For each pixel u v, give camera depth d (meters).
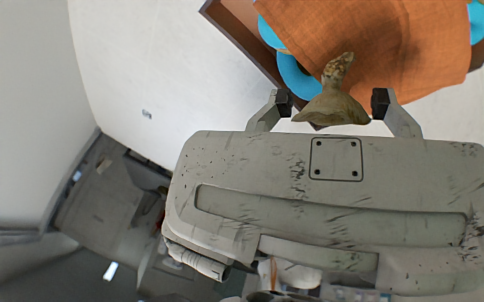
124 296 2.238
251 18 0.230
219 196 0.100
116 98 0.604
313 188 0.082
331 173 0.082
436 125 0.323
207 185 0.107
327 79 0.122
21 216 0.402
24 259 0.982
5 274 0.608
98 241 2.186
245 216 0.089
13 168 0.331
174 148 0.802
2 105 0.230
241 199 0.094
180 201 0.104
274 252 0.065
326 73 0.123
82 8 0.306
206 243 0.086
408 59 0.143
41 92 0.371
